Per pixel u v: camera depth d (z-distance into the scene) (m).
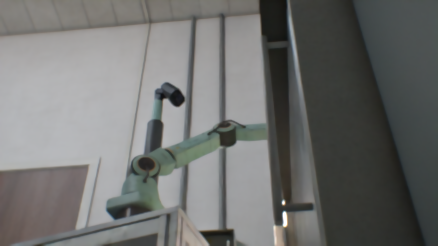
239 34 3.767
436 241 0.434
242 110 3.242
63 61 3.752
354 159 0.562
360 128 0.591
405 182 0.536
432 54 0.409
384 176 0.543
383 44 0.566
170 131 3.180
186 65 3.589
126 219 1.110
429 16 0.409
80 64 3.709
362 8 0.662
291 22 0.742
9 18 3.931
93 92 3.492
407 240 0.491
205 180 2.900
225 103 3.299
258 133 1.625
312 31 0.719
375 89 0.631
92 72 3.636
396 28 0.508
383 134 0.582
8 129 3.329
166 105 3.339
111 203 1.352
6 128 3.337
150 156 1.472
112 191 2.911
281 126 1.080
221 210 2.717
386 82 0.565
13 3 3.843
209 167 2.960
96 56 3.754
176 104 1.804
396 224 0.504
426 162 0.445
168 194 2.860
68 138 3.224
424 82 0.434
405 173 0.515
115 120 3.291
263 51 0.823
